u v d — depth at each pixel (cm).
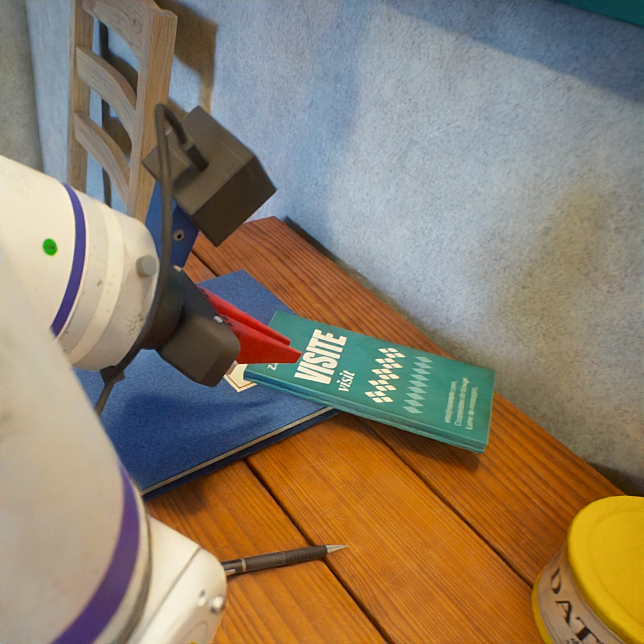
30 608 15.6
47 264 31.0
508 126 55.7
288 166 83.7
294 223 86.2
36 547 14.3
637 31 45.3
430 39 59.9
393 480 54.1
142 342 33.7
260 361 47.4
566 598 42.1
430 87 61.4
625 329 52.2
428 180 64.8
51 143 163.6
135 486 23.9
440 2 57.8
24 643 16.7
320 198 80.1
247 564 46.6
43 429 13.3
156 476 50.0
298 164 81.8
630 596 39.4
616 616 38.2
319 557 48.7
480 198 60.2
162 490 51.9
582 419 57.9
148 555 22.6
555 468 56.0
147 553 22.6
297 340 61.0
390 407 55.0
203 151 35.3
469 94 58.1
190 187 34.7
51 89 151.6
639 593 39.6
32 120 166.9
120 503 19.2
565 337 56.9
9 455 12.1
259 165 33.9
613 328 53.0
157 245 37.4
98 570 18.0
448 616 45.5
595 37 47.7
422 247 68.1
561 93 51.0
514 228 58.1
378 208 72.0
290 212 86.2
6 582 14.0
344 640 43.8
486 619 45.4
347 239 78.0
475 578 47.8
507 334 62.1
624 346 52.7
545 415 61.2
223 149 34.5
